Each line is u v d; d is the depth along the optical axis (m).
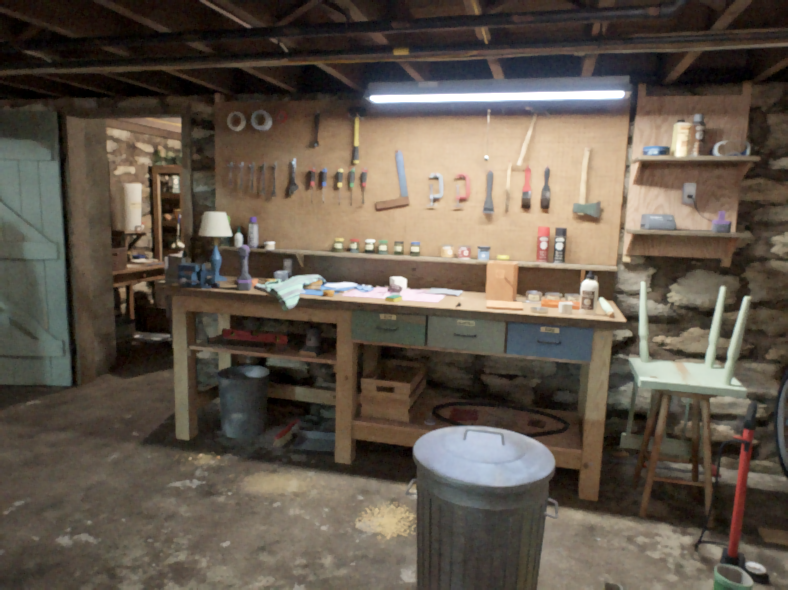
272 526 2.504
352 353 3.029
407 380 3.482
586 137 3.100
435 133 3.306
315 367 3.790
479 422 3.112
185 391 3.331
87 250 4.256
